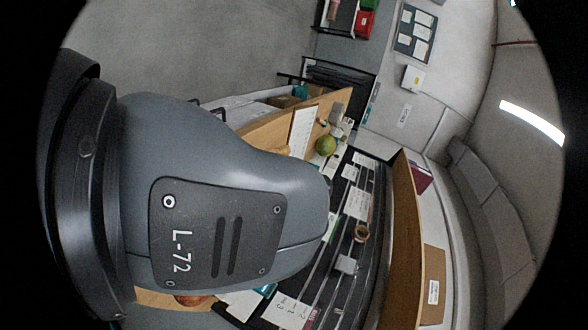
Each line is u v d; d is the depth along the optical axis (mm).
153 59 493
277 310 447
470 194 1209
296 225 55
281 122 401
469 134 1513
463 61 1135
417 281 400
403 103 1987
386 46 1686
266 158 51
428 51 1392
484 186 855
